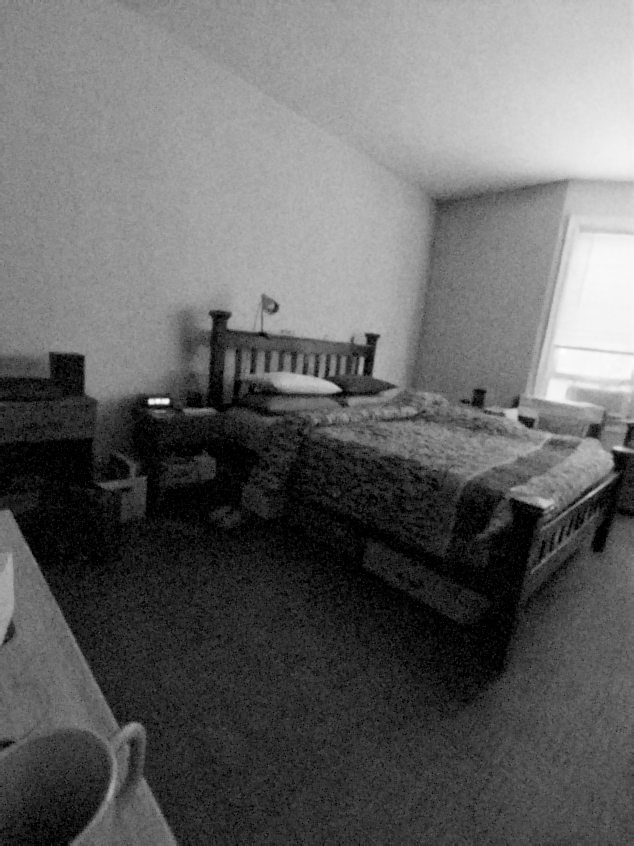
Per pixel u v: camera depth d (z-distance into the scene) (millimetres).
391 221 3935
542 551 1651
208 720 1195
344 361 3899
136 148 2317
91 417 2080
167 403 2576
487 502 1544
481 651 1599
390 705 1312
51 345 2237
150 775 1033
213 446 2702
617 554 2592
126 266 2412
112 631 1497
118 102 2212
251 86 2701
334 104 2813
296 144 3030
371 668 1455
